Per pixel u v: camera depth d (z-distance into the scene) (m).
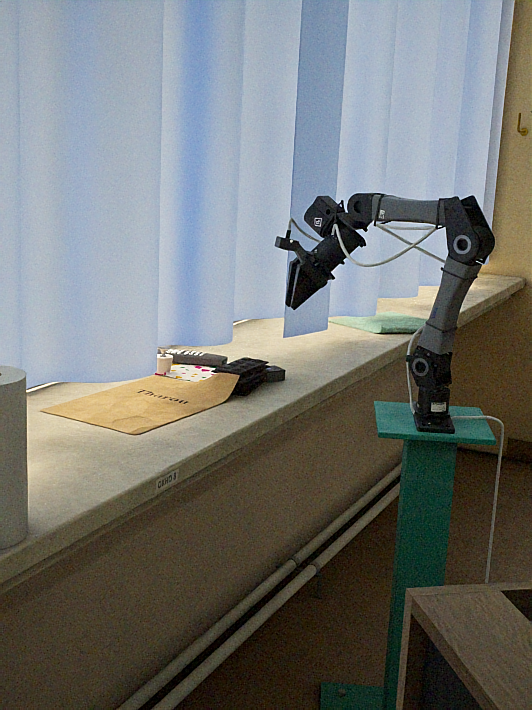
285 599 2.615
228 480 2.495
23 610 1.802
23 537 1.274
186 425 1.796
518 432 4.101
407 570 2.030
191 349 2.413
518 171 3.902
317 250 2.043
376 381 3.447
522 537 3.318
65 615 1.926
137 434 1.730
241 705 2.277
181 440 1.708
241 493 2.576
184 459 1.616
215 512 2.454
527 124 3.853
